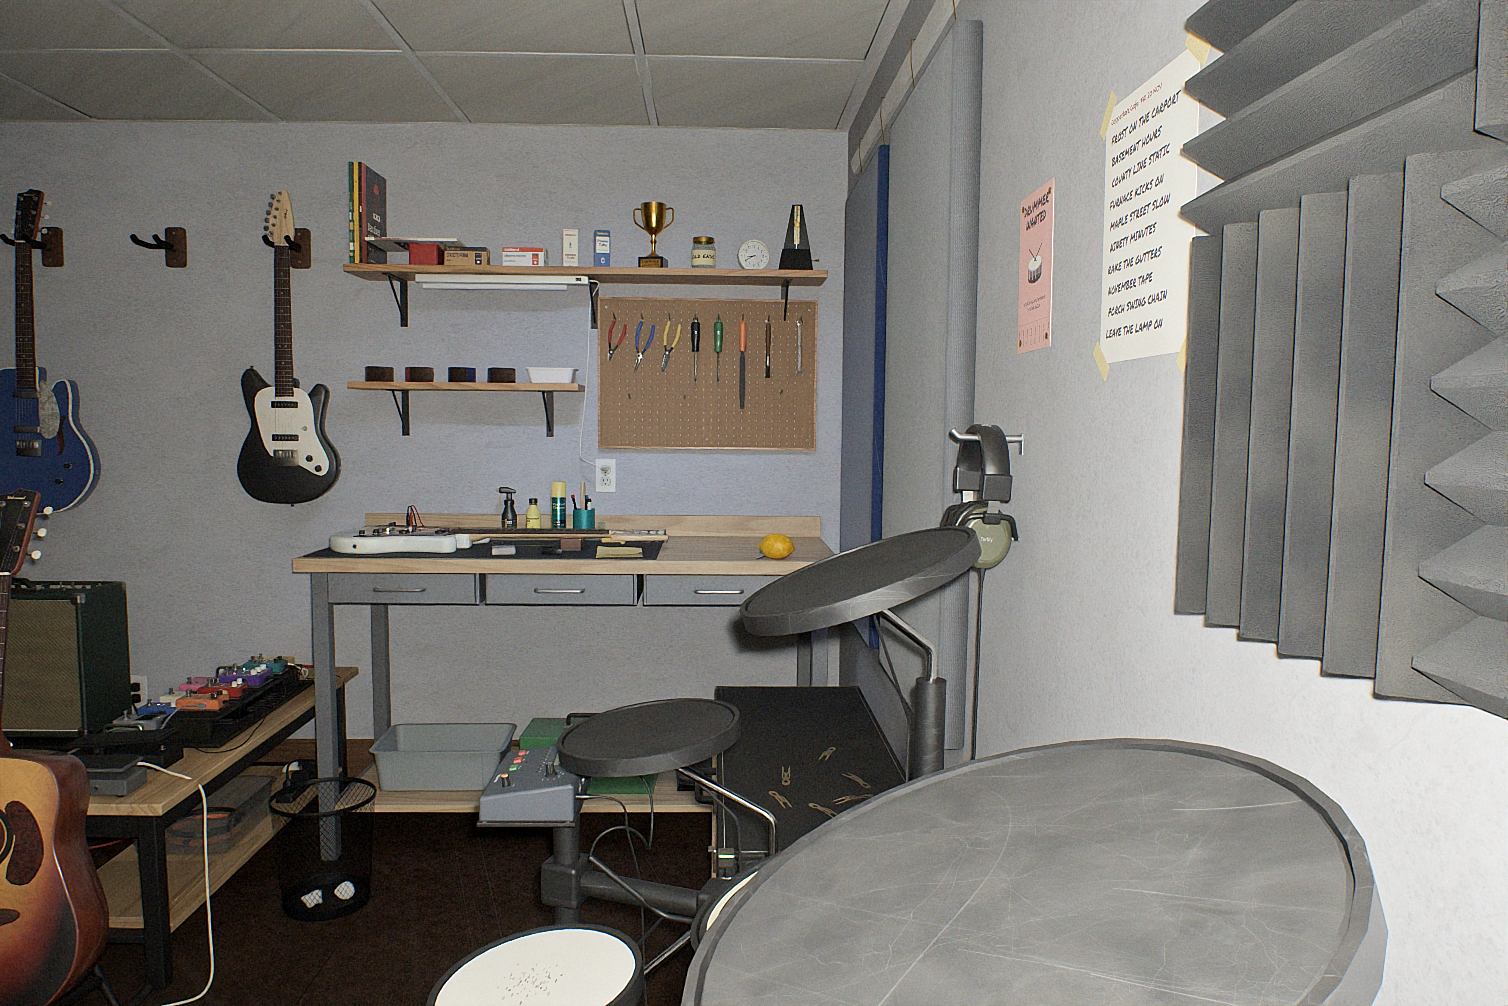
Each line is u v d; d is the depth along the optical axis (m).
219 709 2.538
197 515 3.299
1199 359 0.794
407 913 2.567
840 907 0.505
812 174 3.285
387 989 2.219
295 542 3.319
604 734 1.325
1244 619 0.712
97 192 3.199
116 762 2.174
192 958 2.325
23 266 3.056
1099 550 1.117
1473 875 0.554
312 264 3.246
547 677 3.390
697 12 2.325
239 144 3.205
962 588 1.681
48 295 3.220
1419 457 0.545
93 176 3.194
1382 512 0.593
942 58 1.680
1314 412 0.644
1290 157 0.656
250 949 2.373
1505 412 0.499
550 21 2.383
